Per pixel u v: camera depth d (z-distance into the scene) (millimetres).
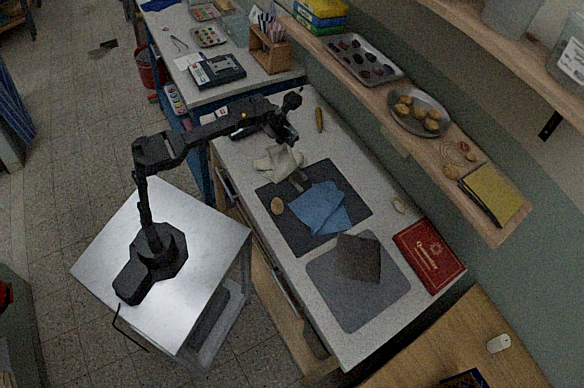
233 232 1110
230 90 1290
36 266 1572
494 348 798
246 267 1289
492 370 787
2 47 2866
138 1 1741
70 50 2878
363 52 1008
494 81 712
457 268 928
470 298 923
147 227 865
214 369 1455
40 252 1627
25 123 1877
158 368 1408
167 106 2209
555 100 427
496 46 488
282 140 936
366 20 1021
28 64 2688
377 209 1082
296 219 1016
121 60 2827
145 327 874
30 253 1607
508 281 854
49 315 1433
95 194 1929
